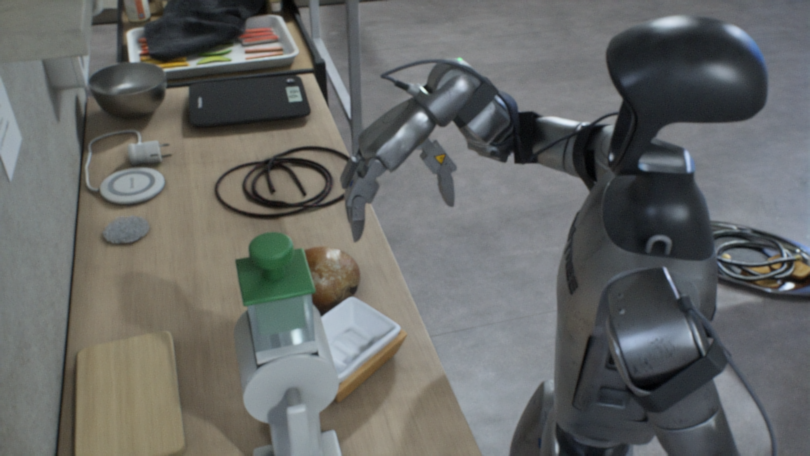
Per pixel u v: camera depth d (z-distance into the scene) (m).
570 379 0.799
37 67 1.063
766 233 2.564
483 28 4.012
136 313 0.974
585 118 3.239
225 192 1.197
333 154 1.296
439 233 2.569
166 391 0.854
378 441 0.821
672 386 0.642
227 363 0.908
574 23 4.084
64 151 1.149
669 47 0.617
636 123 0.646
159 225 1.124
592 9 4.250
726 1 4.377
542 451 0.991
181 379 0.887
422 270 2.410
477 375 2.059
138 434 0.807
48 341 0.862
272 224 1.132
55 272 0.953
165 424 0.818
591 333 0.733
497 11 4.207
